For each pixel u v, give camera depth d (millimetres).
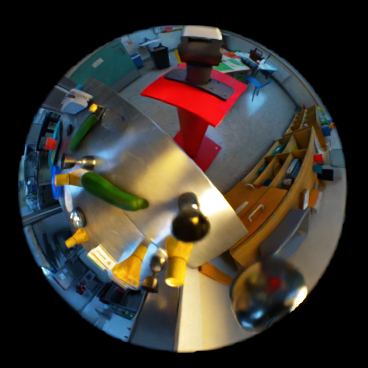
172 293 128
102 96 154
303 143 442
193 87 158
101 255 206
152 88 162
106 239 219
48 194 452
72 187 206
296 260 193
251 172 948
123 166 184
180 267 117
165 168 180
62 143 186
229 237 193
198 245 199
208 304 123
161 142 173
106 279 1743
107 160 184
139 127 170
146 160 179
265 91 749
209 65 86
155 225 197
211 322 61
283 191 364
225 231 191
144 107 982
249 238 370
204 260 206
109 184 164
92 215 211
